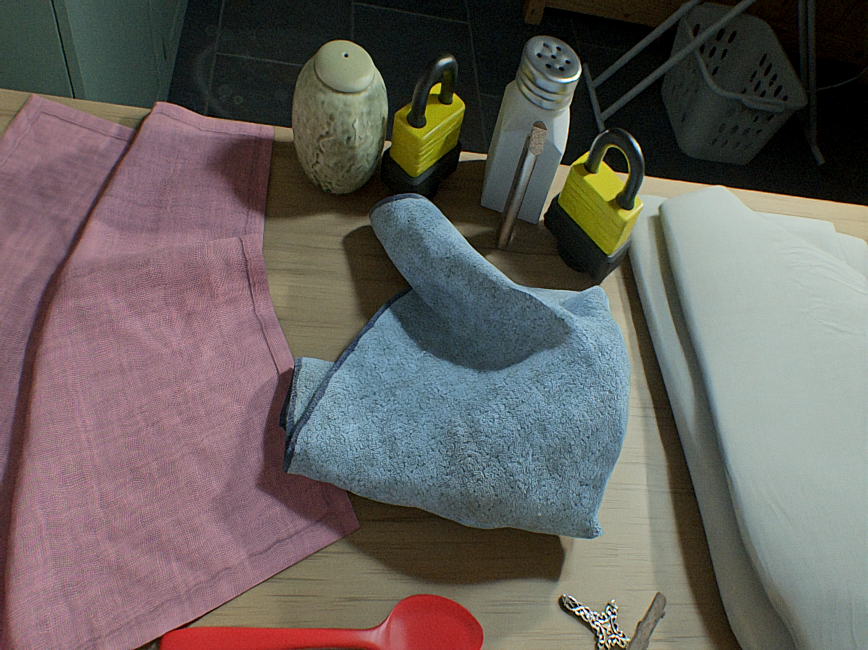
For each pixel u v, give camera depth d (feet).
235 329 1.271
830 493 1.165
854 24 8.006
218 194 1.400
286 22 6.742
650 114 7.279
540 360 1.128
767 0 7.703
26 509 0.994
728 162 7.112
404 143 1.415
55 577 0.977
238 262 1.255
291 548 1.090
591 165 1.427
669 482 1.311
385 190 1.544
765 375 1.330
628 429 1.354
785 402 1.304
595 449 1.091
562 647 1.107
